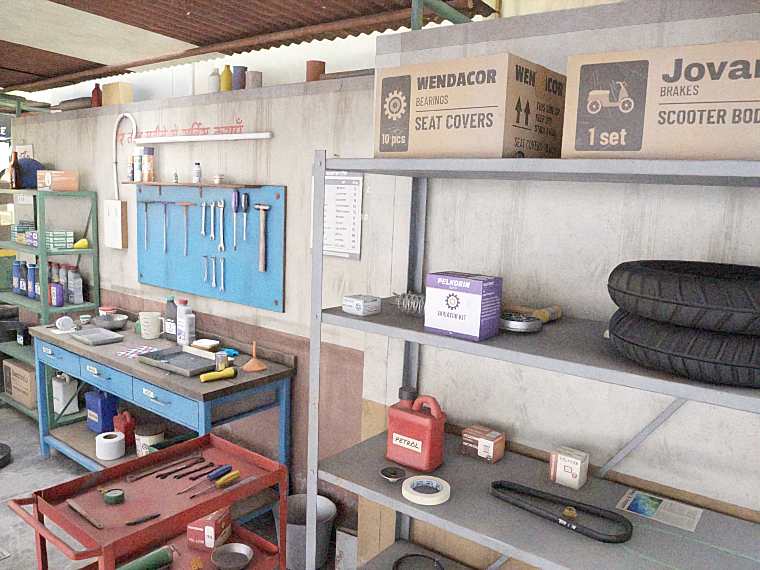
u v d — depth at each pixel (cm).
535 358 119.4
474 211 177.4
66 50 338.8
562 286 163.6
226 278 323.9
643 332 111.6
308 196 284.6
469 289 128.5
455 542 193.0
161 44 314.8
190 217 337.9
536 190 165.3
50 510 171.2
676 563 121.5
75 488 188.0
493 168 120.8
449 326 132.6
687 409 147.2
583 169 110.0
